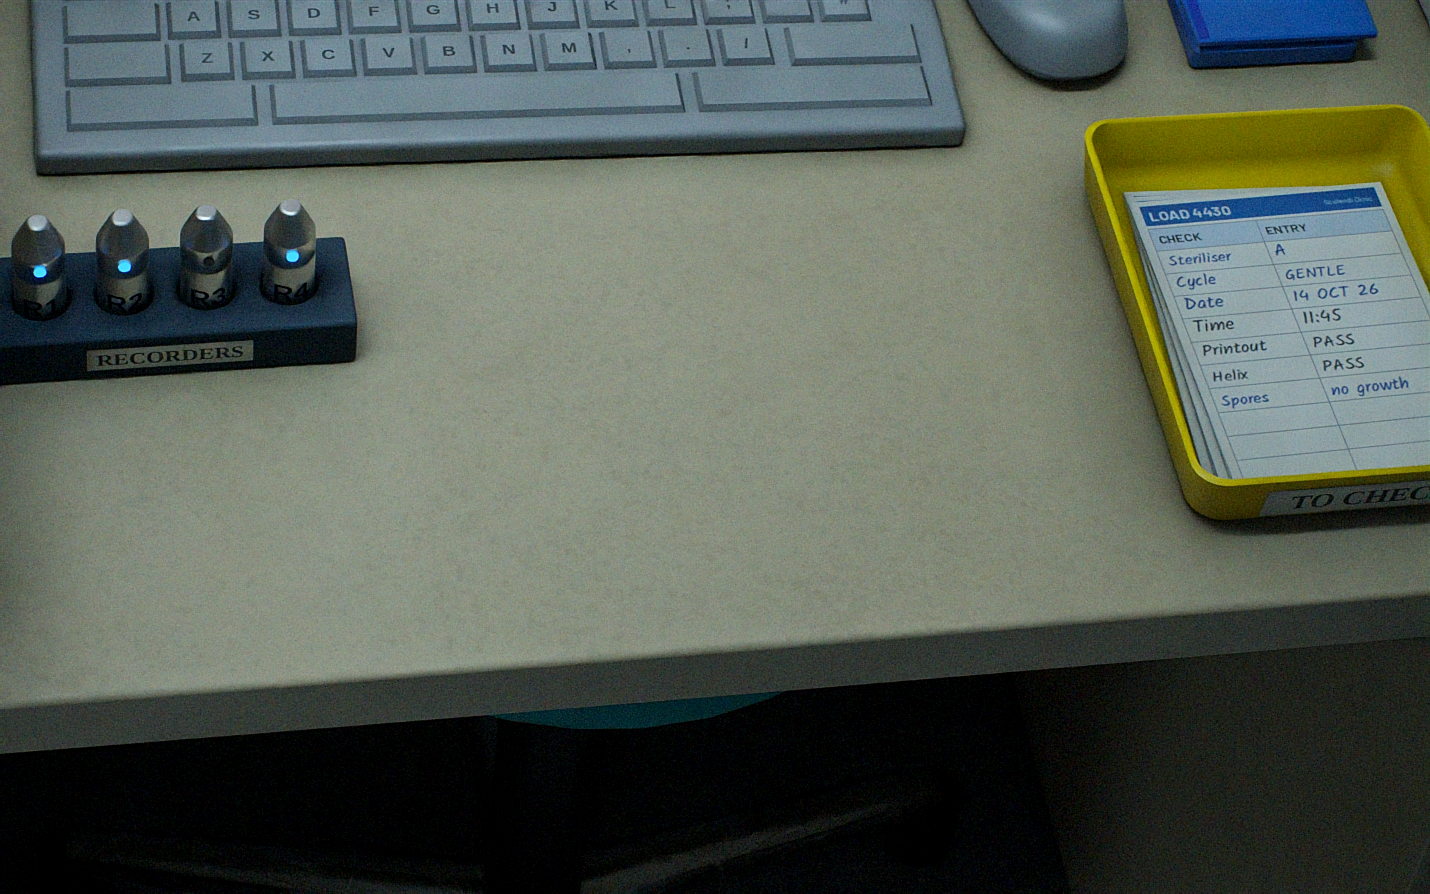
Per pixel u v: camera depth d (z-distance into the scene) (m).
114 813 2.157
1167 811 1.926
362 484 1.374
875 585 1.367
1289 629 1.392
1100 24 1.531
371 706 1.333
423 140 1.472
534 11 1.520
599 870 2.044
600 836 2.179
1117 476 1.411
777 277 1.459
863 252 1.472
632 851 2.059
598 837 2.179
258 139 1.464
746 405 1.416
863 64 1.522
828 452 1.405
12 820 2.148
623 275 1.452
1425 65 1.571
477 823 2.177
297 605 1.336
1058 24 1.527
